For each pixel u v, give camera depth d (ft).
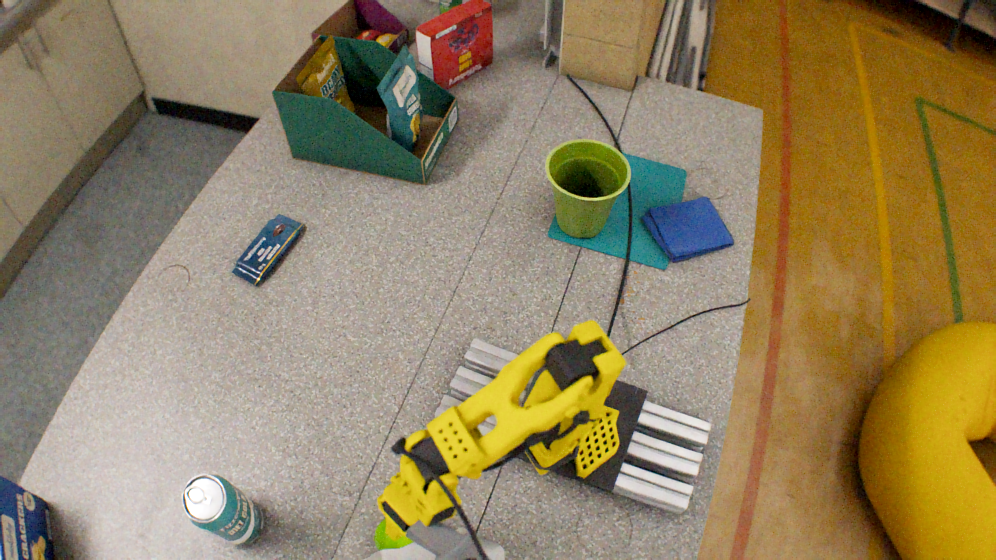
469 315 2.732
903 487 4.178
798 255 6.623
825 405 5.514
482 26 3.519
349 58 3.305
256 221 3.065
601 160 2.892
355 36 4.035
